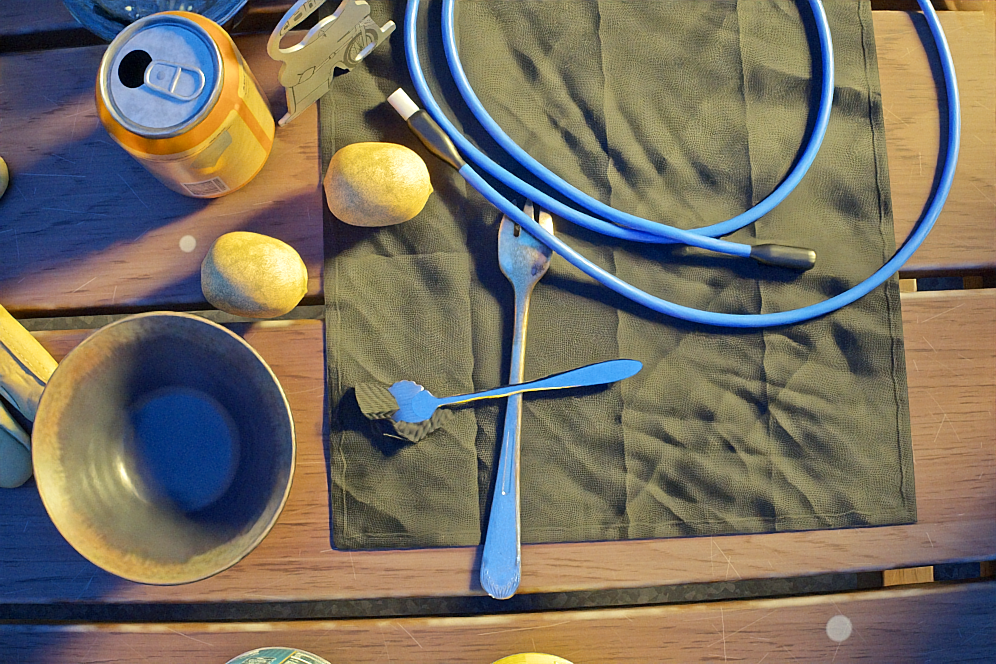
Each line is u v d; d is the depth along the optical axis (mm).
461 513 684
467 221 701
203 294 697
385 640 677
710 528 684
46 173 704
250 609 1385
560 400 691
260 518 636
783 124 708
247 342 642
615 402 691
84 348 641
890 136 709
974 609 680
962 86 713
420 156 705
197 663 675
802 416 691
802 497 686
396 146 667
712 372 693
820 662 677
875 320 697
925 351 696
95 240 700
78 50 713
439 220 701
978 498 687
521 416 690
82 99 709
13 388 672
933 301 699
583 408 691
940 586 684
